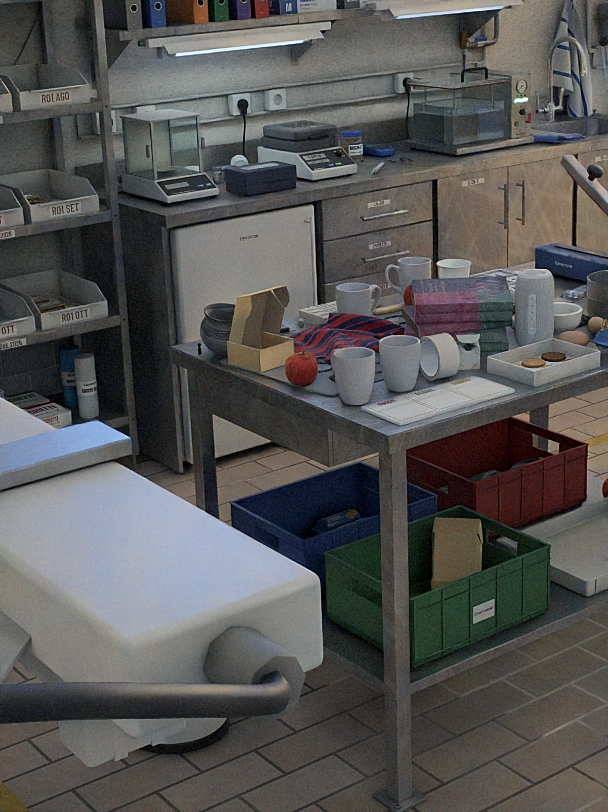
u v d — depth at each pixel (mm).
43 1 4715
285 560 386
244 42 4861
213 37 4809
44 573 384
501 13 5946
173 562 388
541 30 6102
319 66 5472
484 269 5433
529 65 6110
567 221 5636
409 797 3057
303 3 5038
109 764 3236
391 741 3006
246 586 372
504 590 3126
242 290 4796
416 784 3115
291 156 5035
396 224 5124
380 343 2951
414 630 2986
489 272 3856
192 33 4774
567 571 3335
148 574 381
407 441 2764
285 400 2996
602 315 3389
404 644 2932
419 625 2995
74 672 374
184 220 4580
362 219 4984
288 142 5039
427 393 2930
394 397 2915
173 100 5101
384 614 2921
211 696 310
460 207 5285
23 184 4836
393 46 5657
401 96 5742
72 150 4949
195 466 3430
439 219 5238
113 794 3125
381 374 3072
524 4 6009
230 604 364
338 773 3167
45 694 273
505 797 3056
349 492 3701
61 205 4556
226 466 4940
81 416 4871
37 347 5047
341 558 3221
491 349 3205
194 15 4757
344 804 3057
